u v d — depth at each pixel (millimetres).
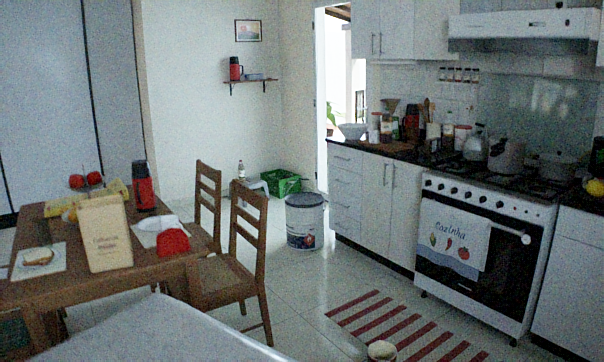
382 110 3302
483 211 1922
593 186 1557
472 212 1980
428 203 2140
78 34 3590
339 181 2989
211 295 1789
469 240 1939
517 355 1861
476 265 1921
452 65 2636
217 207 2319
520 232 1704
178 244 1546
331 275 2790
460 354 1917
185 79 3940
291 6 4111
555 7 1947
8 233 3484
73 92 3699
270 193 4530
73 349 690
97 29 3684
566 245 1652
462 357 1893
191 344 726
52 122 3644
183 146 4098
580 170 1908
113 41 3807
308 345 2072
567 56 1964
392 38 2629
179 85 3919
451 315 2258
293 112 4475
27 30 3308
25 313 1237
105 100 3907
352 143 2829
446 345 1997
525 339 1974
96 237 1354
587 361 1678
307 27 3952
